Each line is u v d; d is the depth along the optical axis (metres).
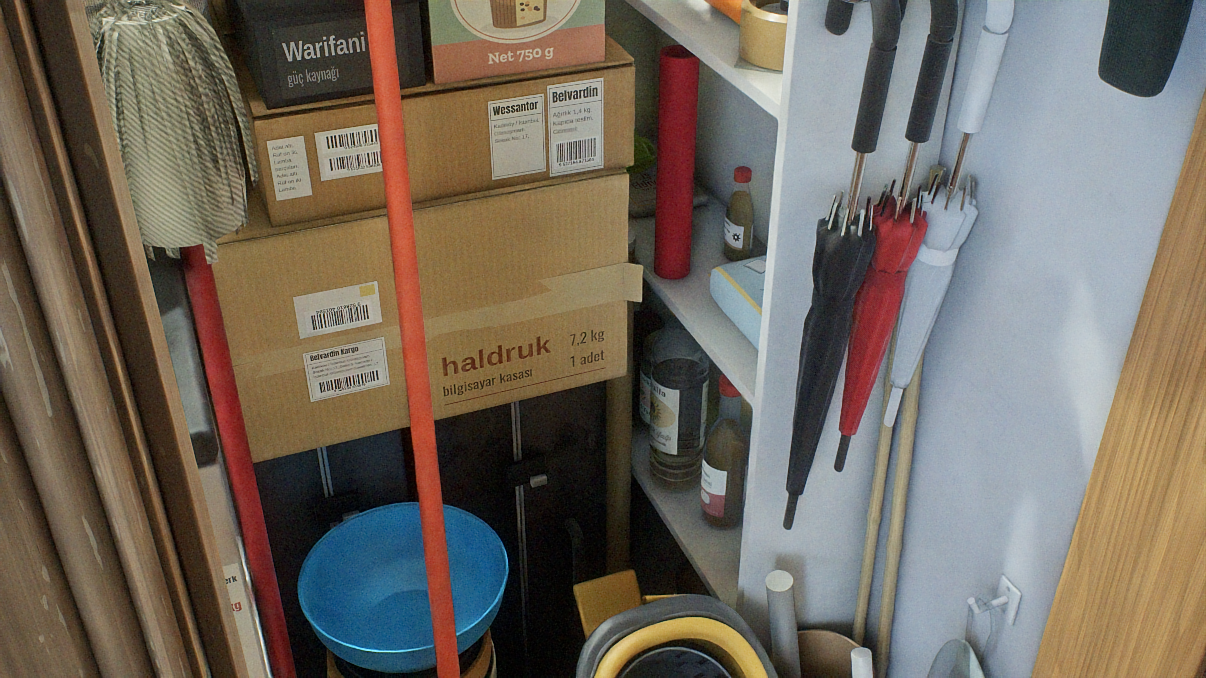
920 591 1.422
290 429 1.277
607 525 1.731
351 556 1.414
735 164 1.621
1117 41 0.884
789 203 1.158
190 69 0.897
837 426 1.354
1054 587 1.181
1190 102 0.902
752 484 1.355
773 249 1.185
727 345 1.390
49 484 0.426
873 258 1.146
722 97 1.615
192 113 0.894
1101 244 1.021
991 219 1.152
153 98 0.887
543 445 1.478
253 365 1.218
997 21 1.018
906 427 1.341
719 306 1.452
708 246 1.583
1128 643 1.058
